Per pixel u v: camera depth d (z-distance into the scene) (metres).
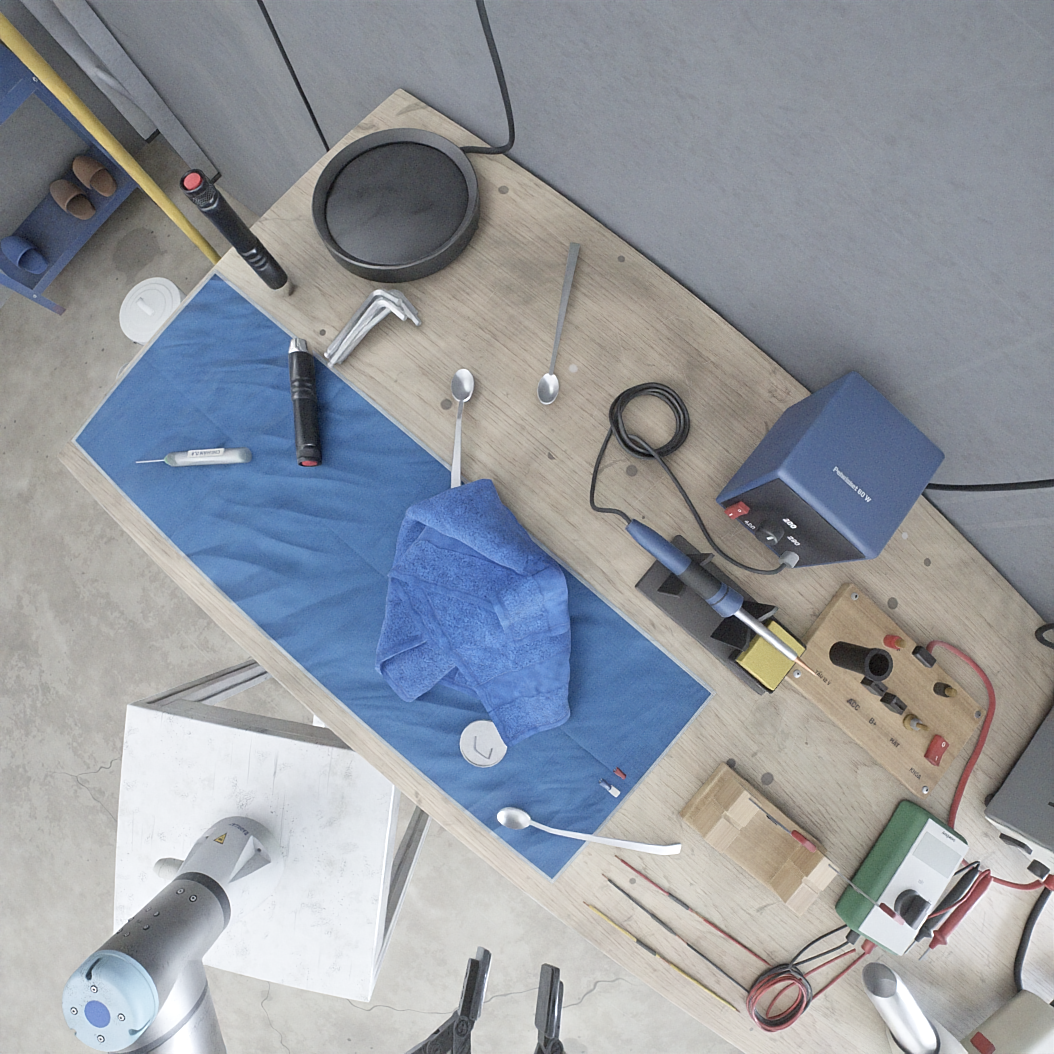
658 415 0.373
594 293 0.379
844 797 0.358
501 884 1.172
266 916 0.480
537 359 0.376
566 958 1.161
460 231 0.358
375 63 0.392
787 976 0.340
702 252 0.345
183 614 1.206
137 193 1.274
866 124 0.195
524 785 0.357
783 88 0.208
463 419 0.373
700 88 0.237
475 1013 0.238
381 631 0.346
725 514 0.369
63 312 1.251
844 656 0.333
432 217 0.366
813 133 0.217
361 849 0.485
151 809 0.486
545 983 0.266
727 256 0.331
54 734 1.186
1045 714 0.361
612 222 0.385
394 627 0.343
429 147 0.372
